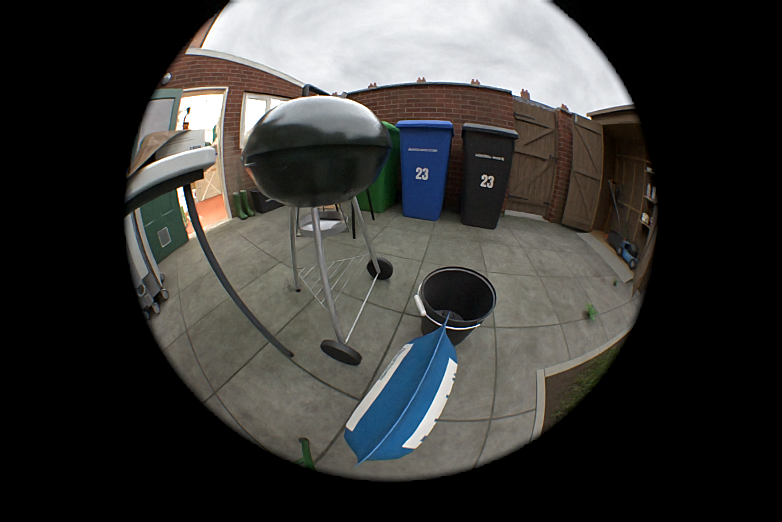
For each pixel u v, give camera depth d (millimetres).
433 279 610
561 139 1308
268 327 484
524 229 1540
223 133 1222
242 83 1146
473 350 449
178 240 705
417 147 1537
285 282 791
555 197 1620
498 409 163
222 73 726
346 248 1211
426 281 570
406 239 1373
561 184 1511
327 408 226
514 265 952
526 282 765
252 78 1257
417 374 169
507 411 136
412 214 1831
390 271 858
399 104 2056
